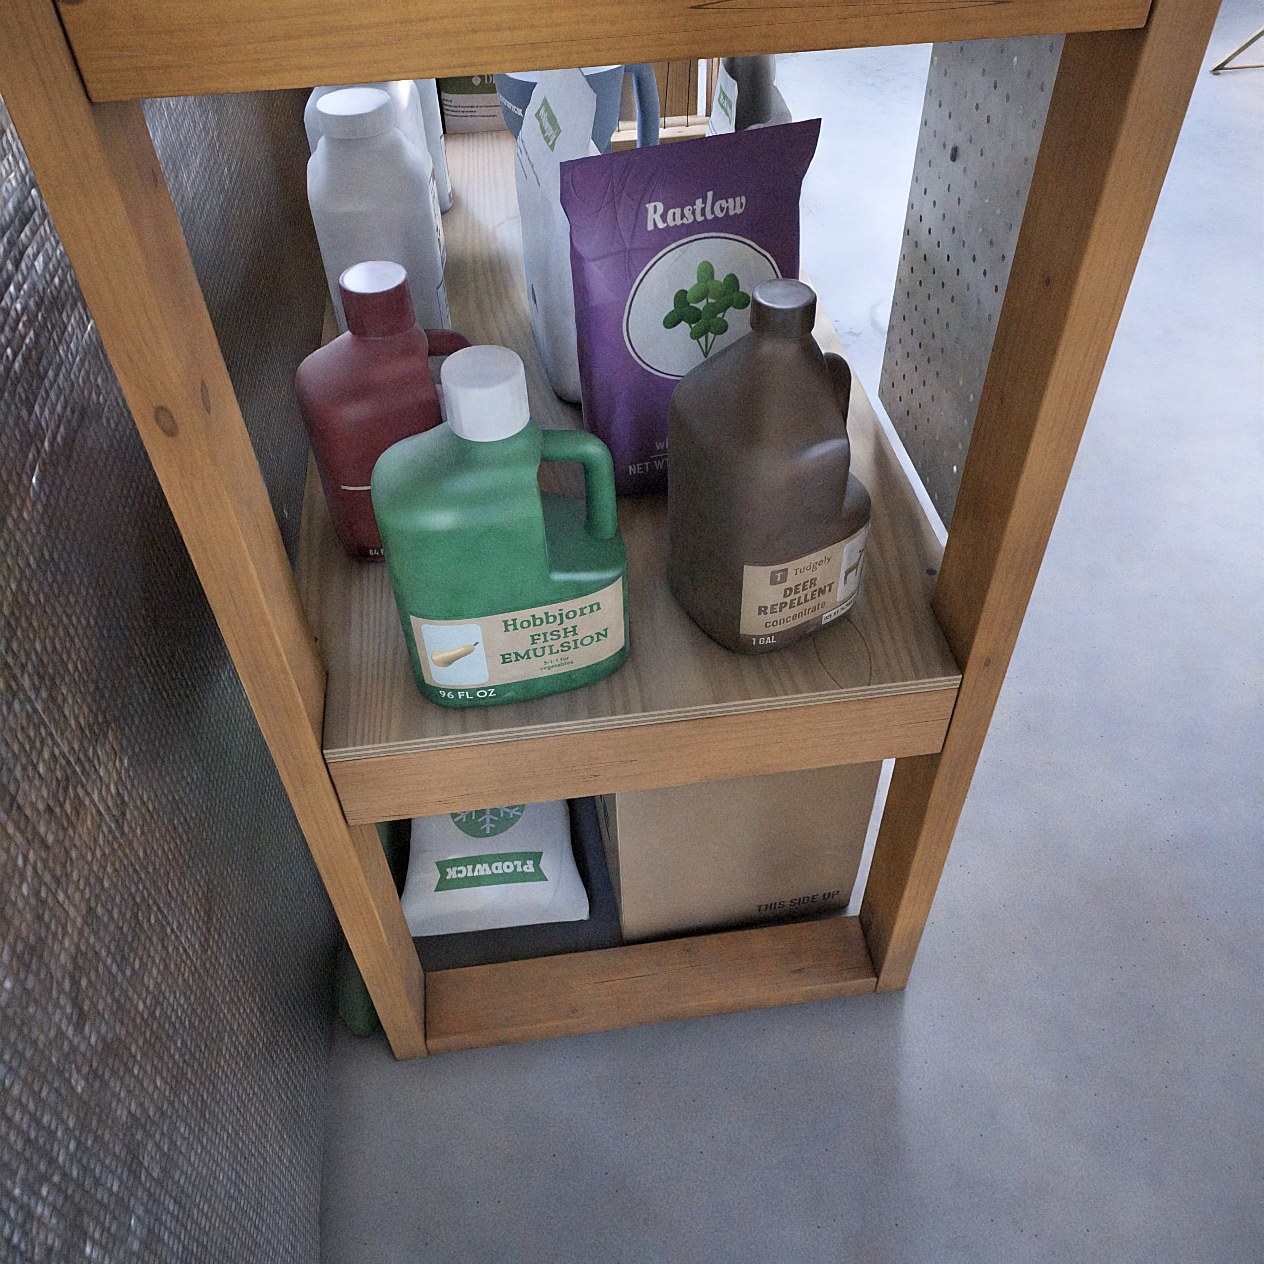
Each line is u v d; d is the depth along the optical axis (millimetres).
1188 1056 1285
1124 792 1544
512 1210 1185
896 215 2766
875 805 1537
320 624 997
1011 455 800
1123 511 1961
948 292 981
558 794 979
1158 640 1743
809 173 2944
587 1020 1294
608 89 1361
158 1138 767
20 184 722
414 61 544
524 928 1417
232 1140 918
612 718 917
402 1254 1158
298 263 1641
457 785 950
